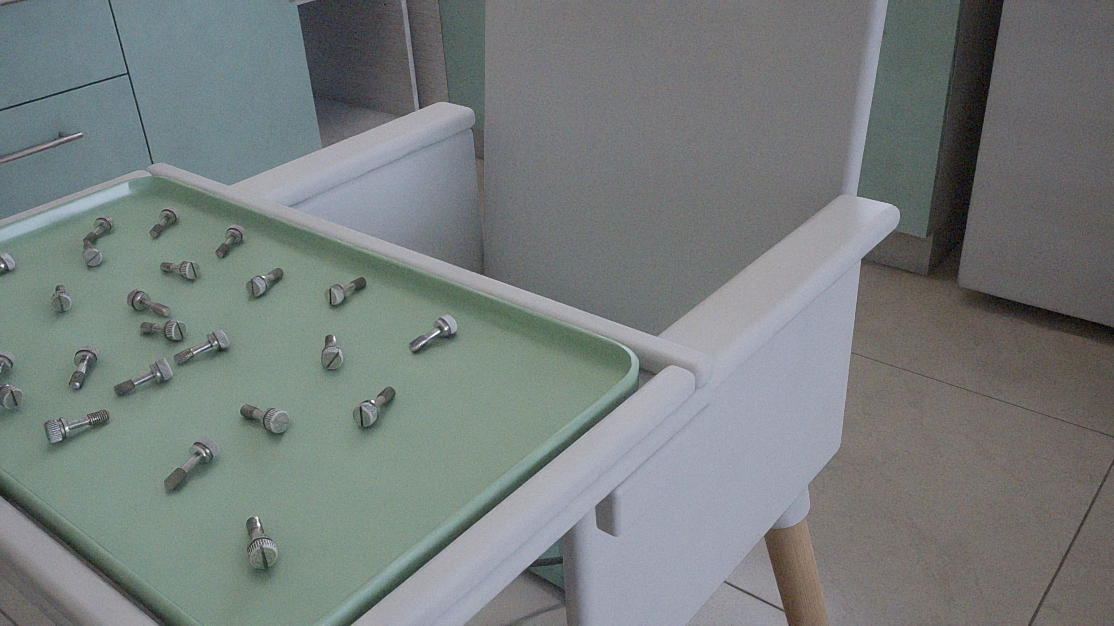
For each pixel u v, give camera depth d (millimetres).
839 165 605
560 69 715
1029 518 1389
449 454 374
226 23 2074
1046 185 1685
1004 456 1505
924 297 1919
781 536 702
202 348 440
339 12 2606
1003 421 1578
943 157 1846
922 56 1765
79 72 1867
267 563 325
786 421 584
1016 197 1725
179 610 298
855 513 1415
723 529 555
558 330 432
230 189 584
